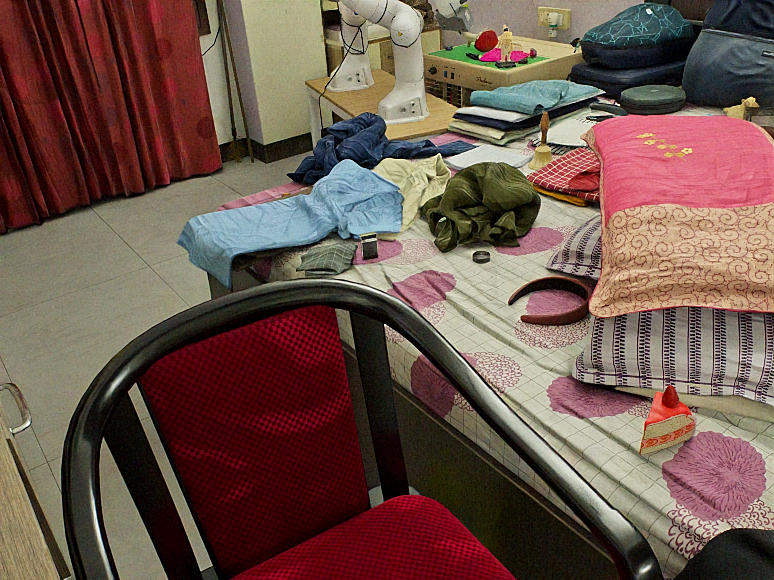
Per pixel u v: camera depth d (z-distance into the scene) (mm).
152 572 1511
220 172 3632
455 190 1653
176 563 913
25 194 3103
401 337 1357
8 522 653
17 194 3096
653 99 2343
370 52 3689
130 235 3030
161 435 905
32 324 2441
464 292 1462
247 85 3571
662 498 962
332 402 983
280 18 3453
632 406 1123
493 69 2831
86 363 2212
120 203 3356
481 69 2882
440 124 2646
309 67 3646
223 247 1603
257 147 3710
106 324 2408
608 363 1149
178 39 3243
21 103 2959
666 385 1114
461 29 2833
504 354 1265
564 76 2983
